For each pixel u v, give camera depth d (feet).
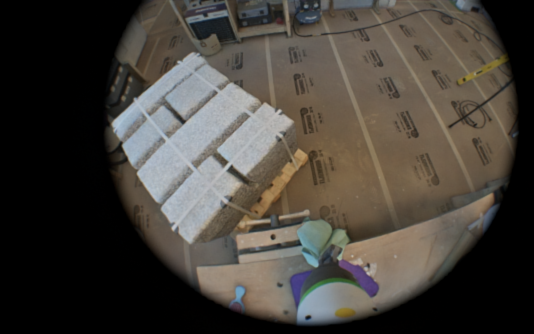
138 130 3.326
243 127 3.245
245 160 2.957
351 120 5.776
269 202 4.185
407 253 1.798
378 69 6.835
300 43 7.486
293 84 6.449
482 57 7.462
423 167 5.058
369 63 6.979
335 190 4.771
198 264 3.826
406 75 6.720
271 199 4.218
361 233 4.273
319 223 1.996
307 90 6.328
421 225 1.934
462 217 1.949
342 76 6.645
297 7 7.738
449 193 4.687
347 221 4.410
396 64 6.985
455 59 7.266
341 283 0.681
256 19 6.970
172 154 2.994
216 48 7.047
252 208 4.112
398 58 7.151
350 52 7.258
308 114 5.868
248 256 1.788
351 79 6.582
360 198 4.675
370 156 5.219
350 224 4.376
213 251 4.005
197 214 2.567
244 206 3.597
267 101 6.094
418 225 1.935
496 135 5.536
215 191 2.722
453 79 6.698
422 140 5.461
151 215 4.296
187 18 6.027
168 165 2.904
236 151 3.022
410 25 8.303
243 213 3.837
